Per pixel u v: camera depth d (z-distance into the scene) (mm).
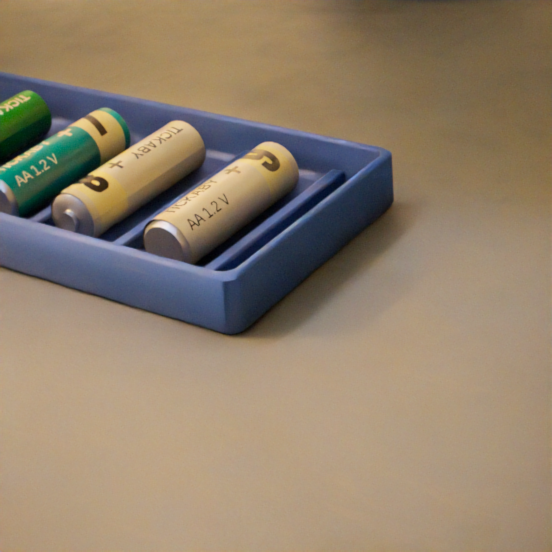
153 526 280
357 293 350
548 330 330
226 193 363
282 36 502
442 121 432
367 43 491
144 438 305
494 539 269
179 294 339
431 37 492
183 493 288
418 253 365
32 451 304
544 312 336
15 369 332
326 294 351
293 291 353
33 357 336
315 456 296
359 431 302
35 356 336
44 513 285
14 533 280
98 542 277
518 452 291
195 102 457
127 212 378
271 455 297
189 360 330
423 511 278
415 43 488
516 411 304
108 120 407
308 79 467
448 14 510
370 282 354
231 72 477
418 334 332
